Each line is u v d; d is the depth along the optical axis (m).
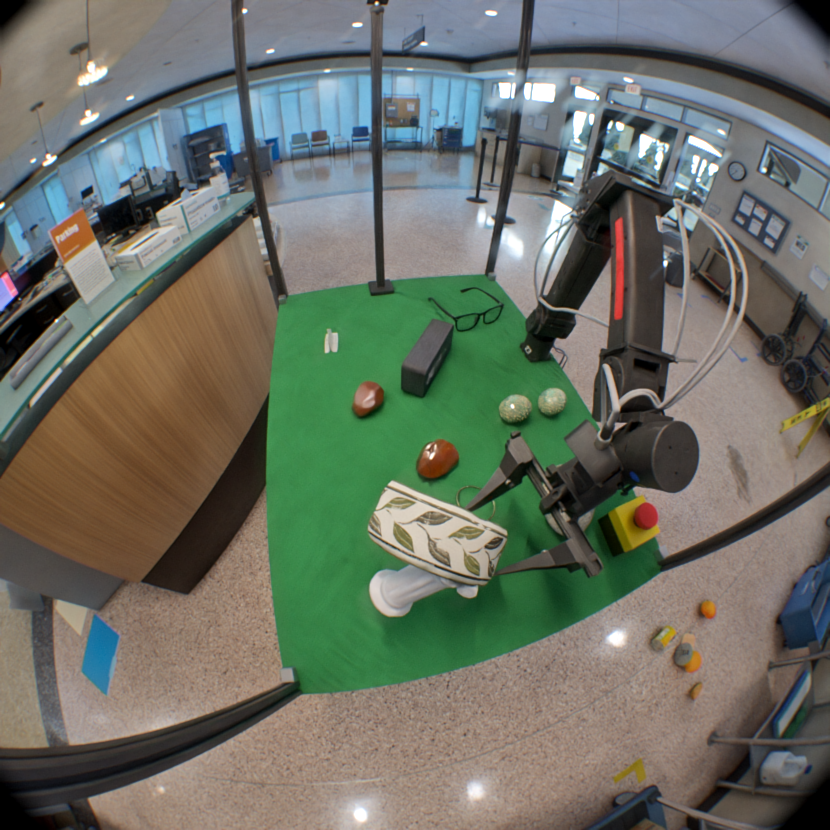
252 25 1.961
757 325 2.547
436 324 0.587
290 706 0.772
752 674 0.569
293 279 2.435
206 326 0.793
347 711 0.785
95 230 1.693
